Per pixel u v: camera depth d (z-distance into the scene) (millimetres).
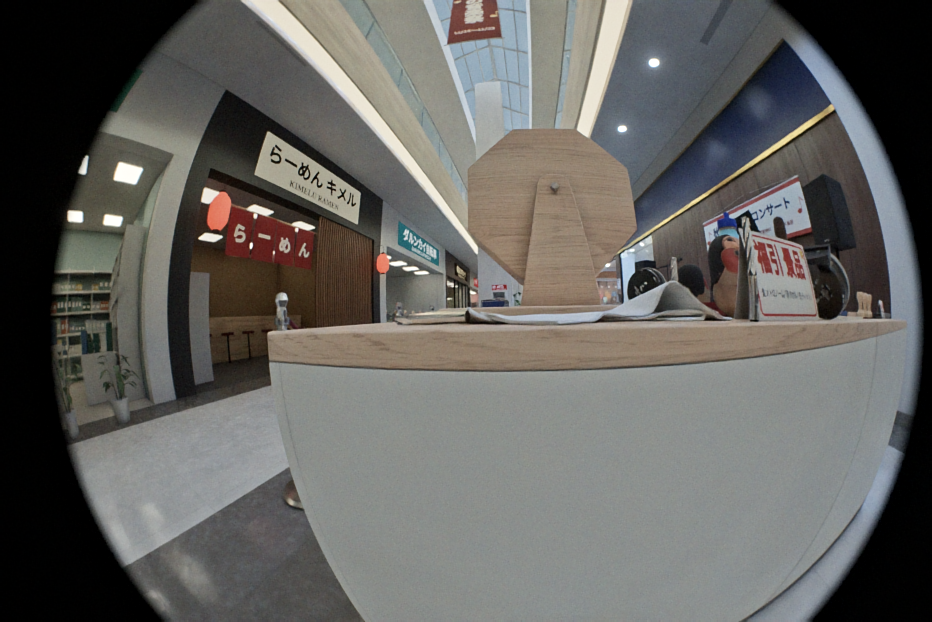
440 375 177
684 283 525
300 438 199
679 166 3613
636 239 6246
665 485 160
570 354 166
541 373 169
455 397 177
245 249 2809
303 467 202
